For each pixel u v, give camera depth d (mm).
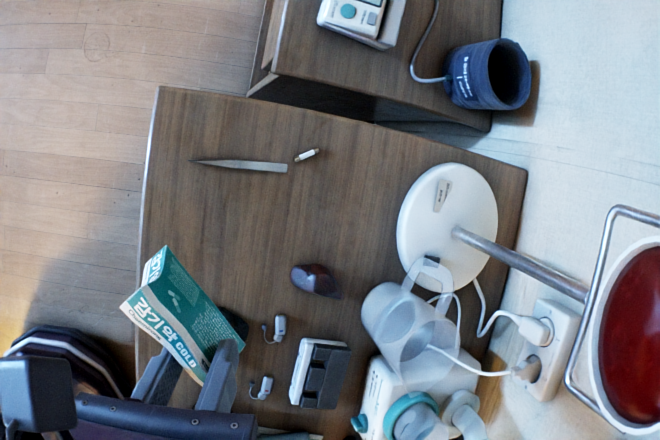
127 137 1086
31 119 979
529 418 514
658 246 220
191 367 252
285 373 542
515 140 626
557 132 528
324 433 583
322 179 500
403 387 512
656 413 185
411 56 621
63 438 110
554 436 456
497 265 604
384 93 622
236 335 309
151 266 277
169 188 453
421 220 522
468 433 646
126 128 1079
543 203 554
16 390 96
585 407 415
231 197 475
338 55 591
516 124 624
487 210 549
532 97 584
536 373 485
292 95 891
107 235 1125
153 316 238
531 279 565
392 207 533
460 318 591
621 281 258
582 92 474
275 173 483
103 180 1090
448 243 533
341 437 593
